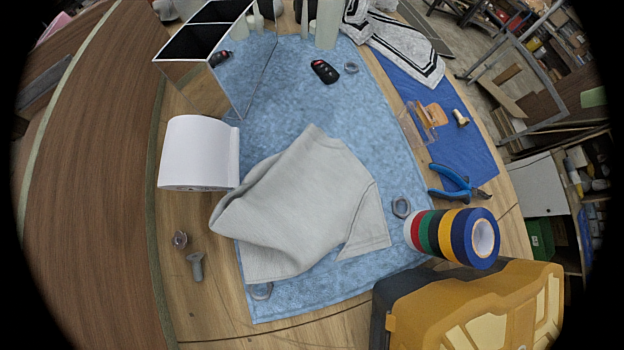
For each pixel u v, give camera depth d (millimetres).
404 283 153
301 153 217
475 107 1311
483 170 251
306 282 176
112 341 69
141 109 196
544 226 817
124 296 103
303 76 281
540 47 1828
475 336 78
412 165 238
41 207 56
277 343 150
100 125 125
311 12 323
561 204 597
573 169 560
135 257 135
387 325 119
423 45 361
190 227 189
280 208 196
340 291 174
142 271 137
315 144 231
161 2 304
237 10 193
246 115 246
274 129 241
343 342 154
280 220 183
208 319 152
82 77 101
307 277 178
